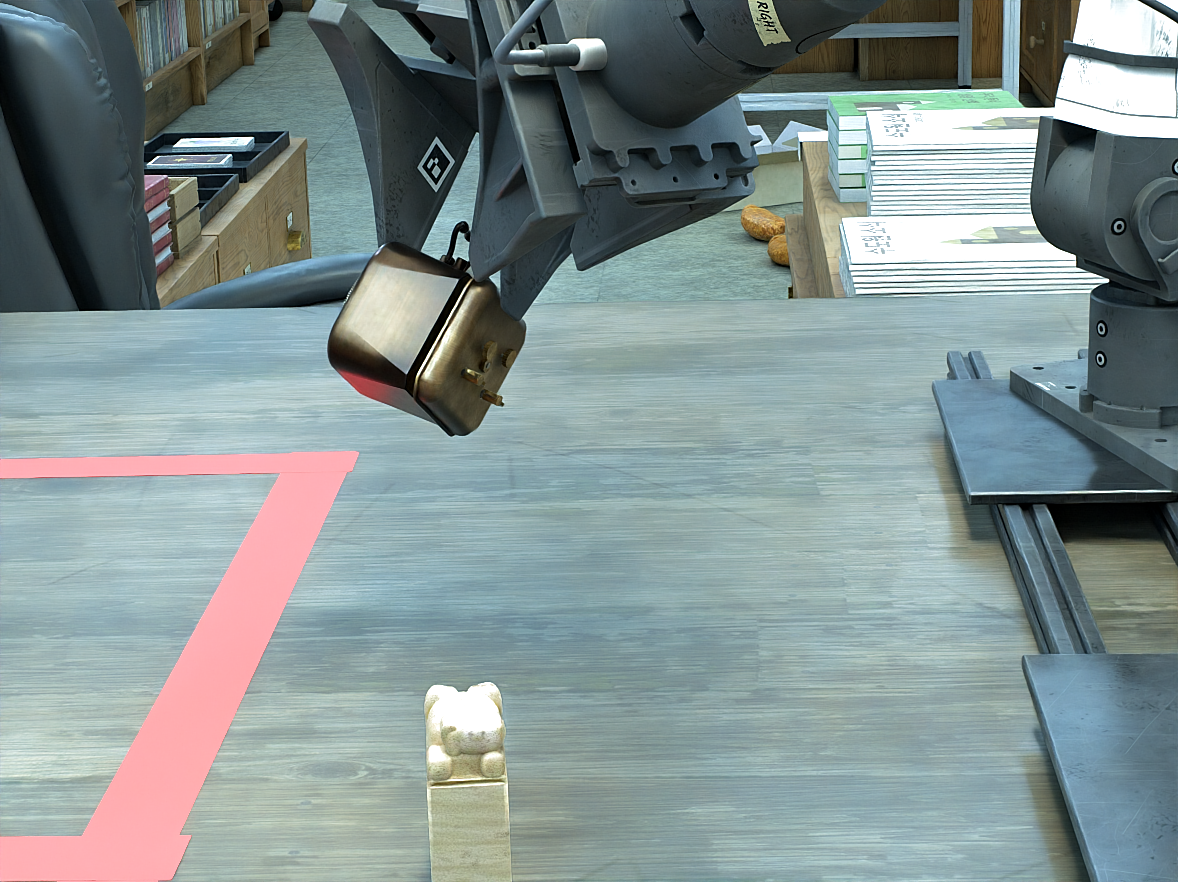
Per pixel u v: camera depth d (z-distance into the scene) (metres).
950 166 2.548
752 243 5.923
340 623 1.071
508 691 0.992
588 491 1.240
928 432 1.320
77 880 0.841
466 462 1.293
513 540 1.170
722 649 1.029
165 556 1.163
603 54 0.883
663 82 0.875
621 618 1.067
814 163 3.068
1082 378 1.277
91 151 1.896
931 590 1.089
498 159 0.937
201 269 4.185
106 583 1.129
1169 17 1.124
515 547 1.161
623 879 0.831
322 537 1.183
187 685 1.007
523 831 0.868
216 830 0.876
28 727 0.971
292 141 5.217
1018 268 2.286
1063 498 1.132
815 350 1.492
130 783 0.917
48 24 1.887
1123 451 1.174
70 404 1.425
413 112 1.054
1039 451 1.191
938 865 0.834
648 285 5.531
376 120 1.039
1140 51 1.136
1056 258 2.282
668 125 0.901
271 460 1.306
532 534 1.178
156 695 0.999
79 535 1.197
